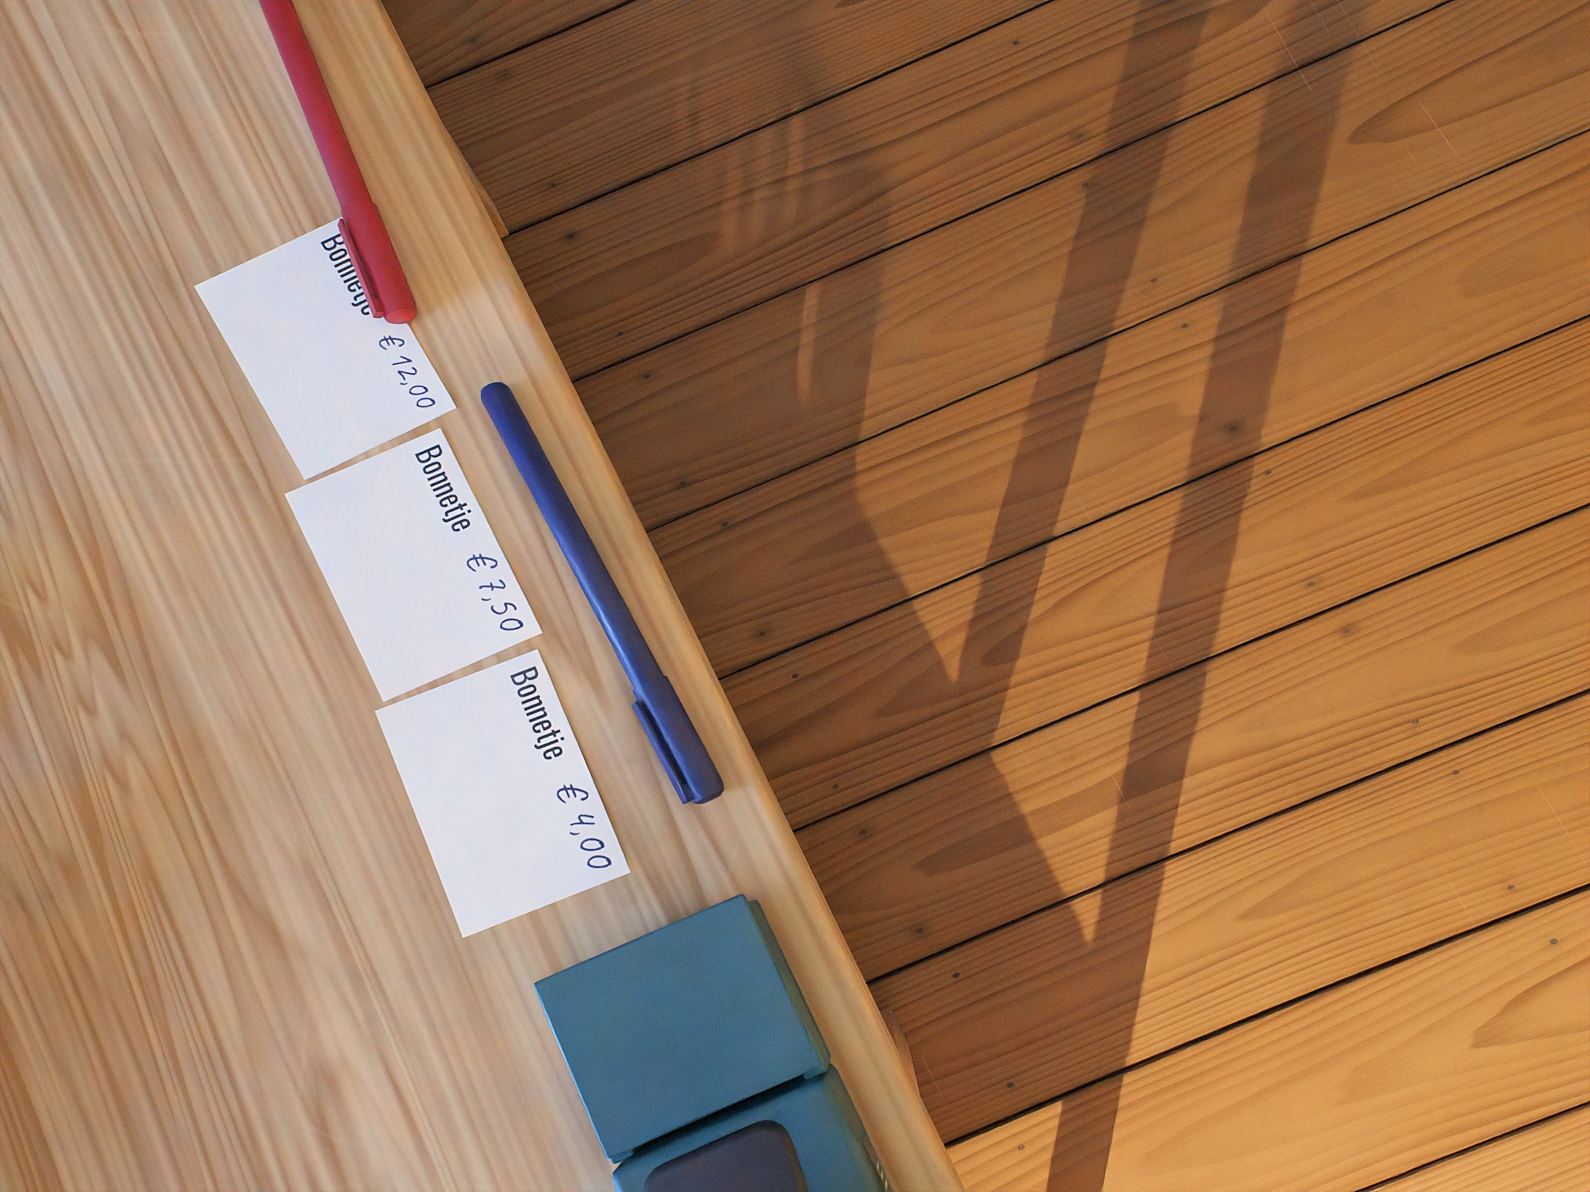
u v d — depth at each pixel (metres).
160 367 0.438
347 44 0.451
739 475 1.207
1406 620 1.148
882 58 1.260
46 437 0.436
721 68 1.269
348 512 0.425
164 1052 0.403
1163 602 1.163
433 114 0.454
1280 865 1.123
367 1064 0.399
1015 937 1.128
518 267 1.252
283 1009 0.403
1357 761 1.132
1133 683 1.154
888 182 1.241
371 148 0.445
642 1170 0.360
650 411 1.222
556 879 0.403
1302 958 1.111
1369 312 1.192
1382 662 1.143
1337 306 1.194
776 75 1.265
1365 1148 1.086
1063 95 1.242
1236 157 1.222
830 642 1.177
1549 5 1.224
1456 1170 1.080
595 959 0.374
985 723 1.157
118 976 0.408
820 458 1.208
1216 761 1.139
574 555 0.409
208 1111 0.400
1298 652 1.149
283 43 0.442
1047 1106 1.106
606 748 0.409
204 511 0.429
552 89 1.277
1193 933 1.119
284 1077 0.400
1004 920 1.130
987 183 1.234
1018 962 1.124
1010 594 1.173
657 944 0.374
